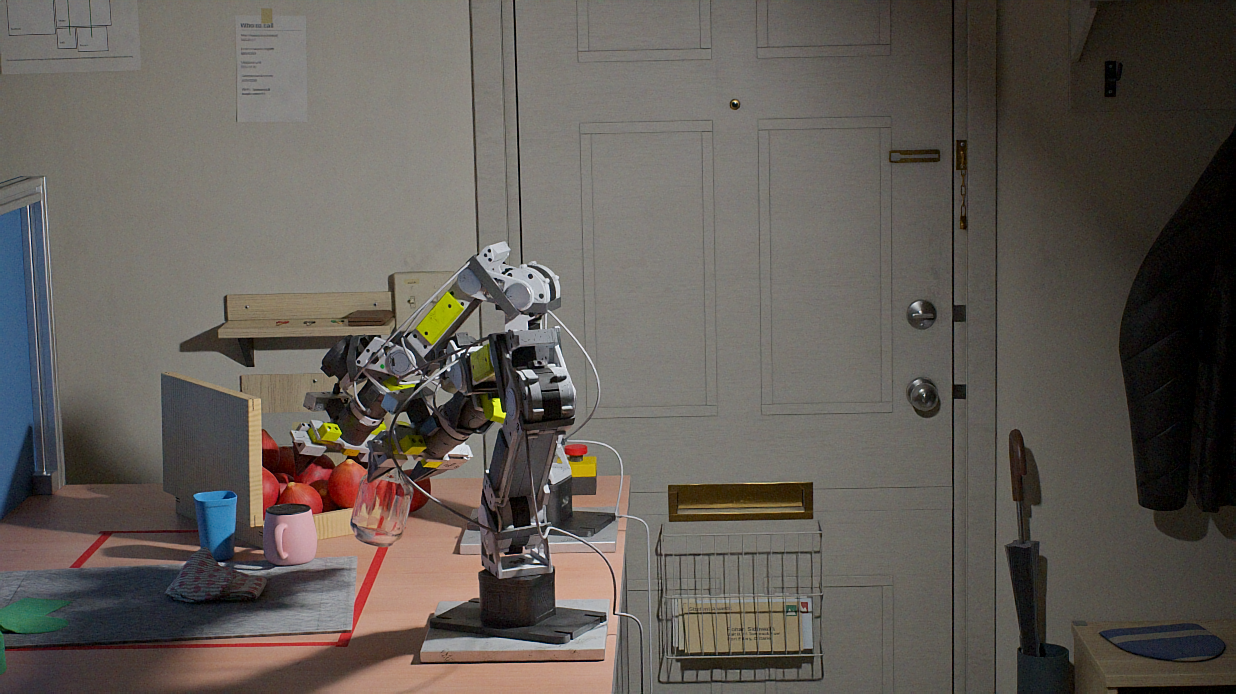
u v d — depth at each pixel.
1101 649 4.576
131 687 2.971
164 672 3.032
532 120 4.644
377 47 4.625
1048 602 4.787
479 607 3.206
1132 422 4.566
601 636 3.089
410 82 4.636
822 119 4.634
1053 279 4.681
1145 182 4.648
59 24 4.625
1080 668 4.709
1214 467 4.579
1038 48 4.609
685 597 4.690
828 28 4.608
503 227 4.661
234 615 3.279
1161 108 4.605
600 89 4.633
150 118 4.654
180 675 3.017
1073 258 4.674
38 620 3.266
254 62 4.632
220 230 4.687
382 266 4.695
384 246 4.688
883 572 4.782
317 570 3.516
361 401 3.771
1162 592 4.781
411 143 4.655
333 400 3.839
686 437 4.742
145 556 3.642
